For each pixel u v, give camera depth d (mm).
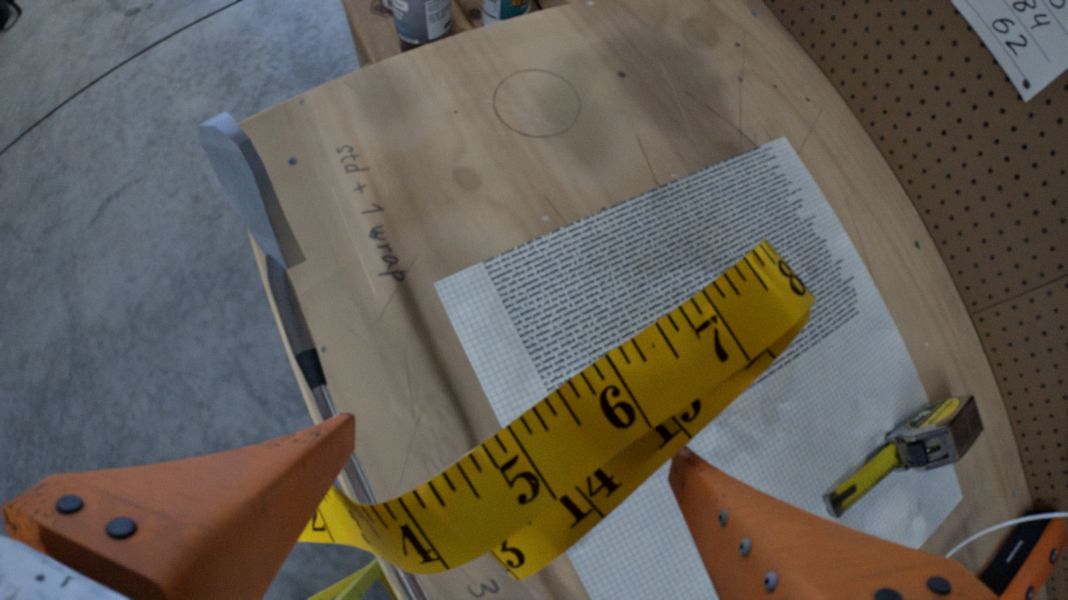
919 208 450
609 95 457
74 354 1173
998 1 249
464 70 452
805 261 424
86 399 1143
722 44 493
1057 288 302
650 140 446
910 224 453
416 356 376
